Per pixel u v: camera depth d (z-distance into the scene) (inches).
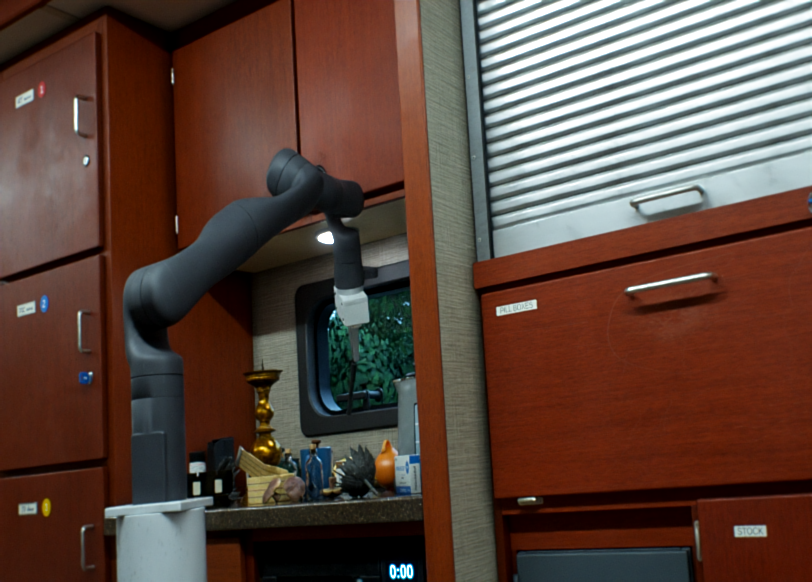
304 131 93.71
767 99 64.47
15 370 104.28
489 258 76.06
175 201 105.52
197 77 103.63
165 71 106.50
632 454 67.21
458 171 76.19
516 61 76.42
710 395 64.24
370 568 75.58
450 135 75.73
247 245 67.77
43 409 100.73
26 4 99.11
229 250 66.21
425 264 71.43
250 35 99.14
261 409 94.96
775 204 62.54
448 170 74.77
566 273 72.05
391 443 100.82
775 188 63.55
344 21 91.55
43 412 100.70
